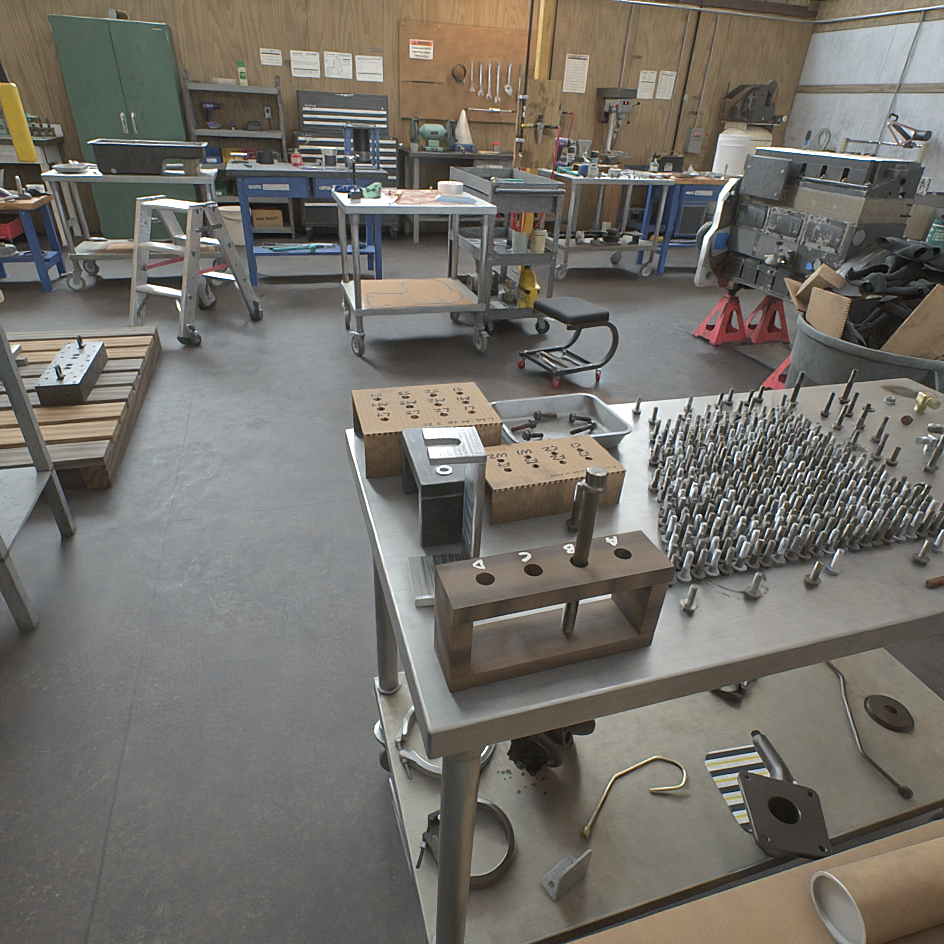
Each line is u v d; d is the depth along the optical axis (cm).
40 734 145.5
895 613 67.3
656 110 739.5
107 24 521.4
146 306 434.1
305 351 372.4
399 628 62.2
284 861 123.9
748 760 114.9
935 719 125.3
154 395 309.0
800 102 774.1
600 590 54.4
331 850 126.2
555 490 78.4
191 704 154.6
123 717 150.5
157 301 445.5
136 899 116.9
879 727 123.0
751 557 72.1
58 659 164.7
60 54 522.4
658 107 738.3
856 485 89.3
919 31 627.8
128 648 169.0
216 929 113.3
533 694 55.7
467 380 345.3
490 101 679.0
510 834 99.1
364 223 662.6
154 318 412.3
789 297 365.3
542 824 103.1
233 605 185.1
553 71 684.4
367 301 363.8
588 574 54.4
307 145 645.0
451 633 51.6
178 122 570.3
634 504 83.6
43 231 622.3
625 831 102.7
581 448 85.2
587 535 53.8
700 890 97.7
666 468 89.7
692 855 99.9
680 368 377.9
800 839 94.1
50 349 319.8
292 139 644.7
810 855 92.0
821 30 733.1
